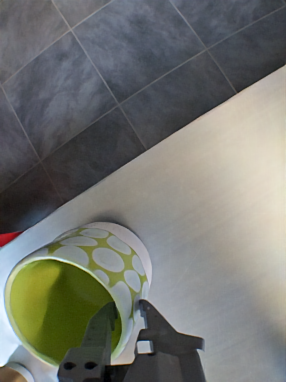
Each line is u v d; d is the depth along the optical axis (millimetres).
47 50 1105
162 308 282
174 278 276
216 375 279
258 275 262
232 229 263
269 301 262
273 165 251
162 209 272
